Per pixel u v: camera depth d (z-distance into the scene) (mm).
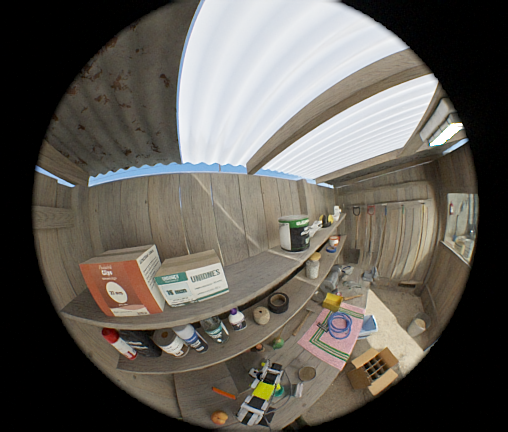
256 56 60
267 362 179
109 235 143
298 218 381
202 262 214
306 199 742
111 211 159
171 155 314
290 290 481
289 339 359
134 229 225
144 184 257
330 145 424
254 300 500
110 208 155
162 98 94
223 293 208
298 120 227
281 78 115
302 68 83
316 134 334
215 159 455
